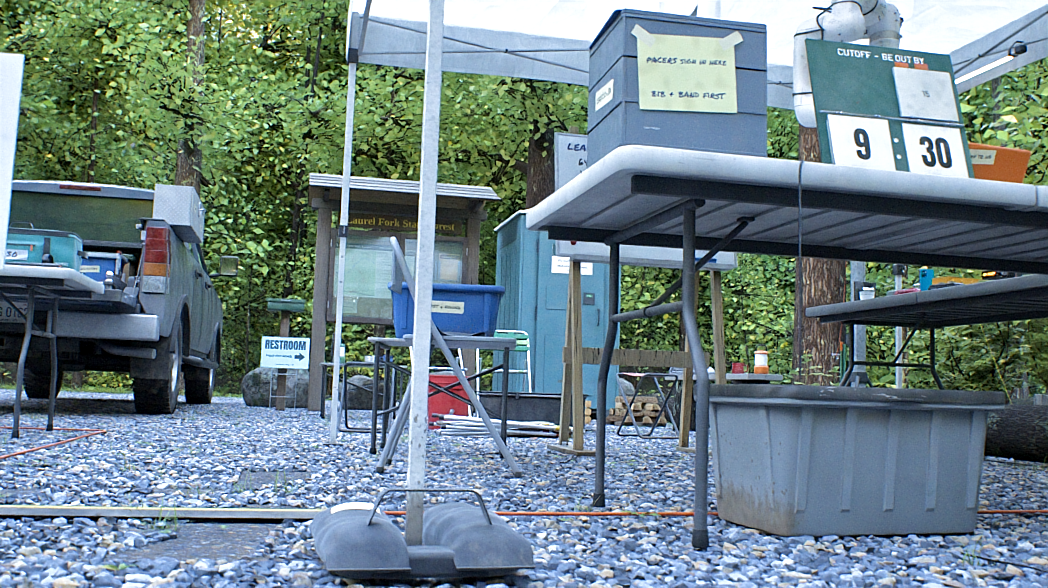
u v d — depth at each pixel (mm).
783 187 1926
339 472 3072
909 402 1983
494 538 1407
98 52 22441
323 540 1402
